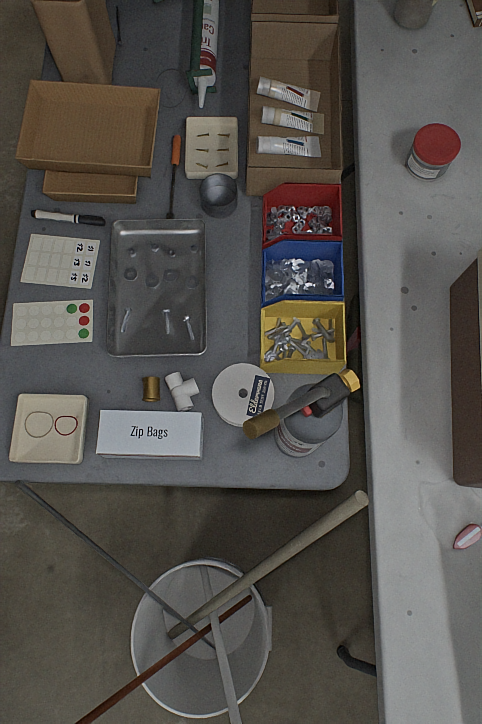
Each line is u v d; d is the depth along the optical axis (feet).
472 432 2.613
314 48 3.491
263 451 2.844
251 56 3.248
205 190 3.273
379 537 2.728
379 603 2.649
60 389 2.931
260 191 3.239
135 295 3.089
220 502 5.113
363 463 5.232
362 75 3.561
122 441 2.657
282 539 5.022
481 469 2.482
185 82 3.533
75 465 2.814
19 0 6.852
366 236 3.220
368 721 4.613
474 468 2.556
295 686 4.680
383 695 2.544
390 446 2.859
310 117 3.409
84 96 3.264
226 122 3.410
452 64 3.591
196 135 3.405
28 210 3.248
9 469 2.806
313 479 2.805
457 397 2.837
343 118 6.400
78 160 3.185
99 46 3.197
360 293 3.214
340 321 2.874
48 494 5.121
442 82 3.549
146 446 2.650
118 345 3.000
